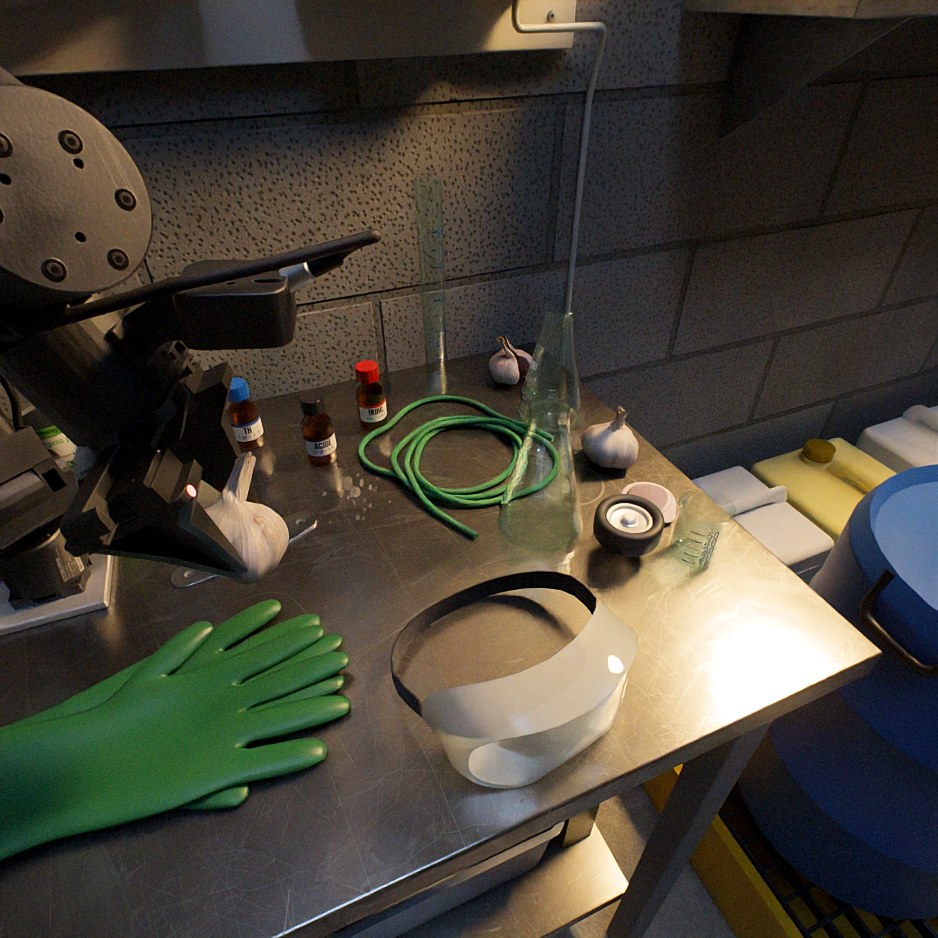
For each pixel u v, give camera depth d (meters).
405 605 0.513
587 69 0.706
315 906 0.347
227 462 0.361
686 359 1.059
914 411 1.320
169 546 0.306
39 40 0.504
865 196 0.999
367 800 0.392
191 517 0.279
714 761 0.609
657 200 0.847
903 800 0.737
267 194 0.652
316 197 0.673
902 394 1.415
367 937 0.839
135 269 0.214
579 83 0.712
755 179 0.892
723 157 0.848
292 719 0.422
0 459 0.425
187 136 0.595
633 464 0.660
